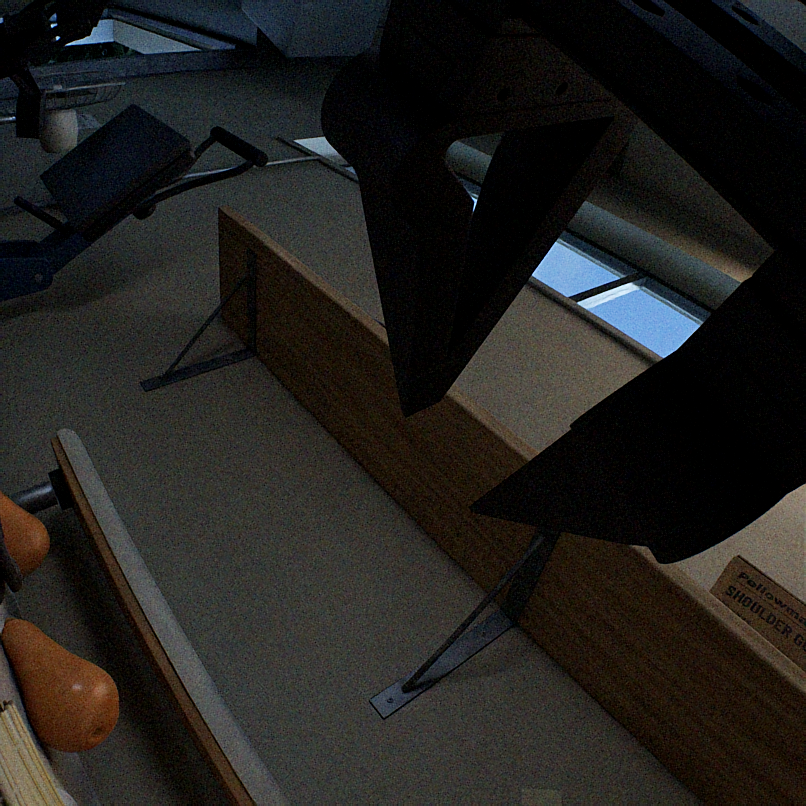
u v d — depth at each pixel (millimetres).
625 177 2434
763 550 910
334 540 837
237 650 687
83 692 368
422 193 85
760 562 889
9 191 1631
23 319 1141
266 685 658
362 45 2896
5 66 525
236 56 3246
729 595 587
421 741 629
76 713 359
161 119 2321
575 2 58
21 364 1033
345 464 955
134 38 4623
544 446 1048
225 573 769
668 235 1984
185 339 1156
